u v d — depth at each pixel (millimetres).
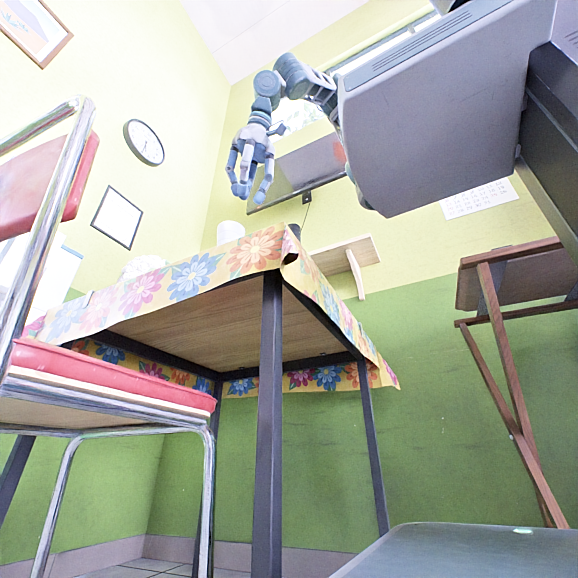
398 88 445
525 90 455
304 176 1797
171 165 2186
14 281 299
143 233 1789
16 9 1414
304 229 1835
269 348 499
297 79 717
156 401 425
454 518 925
